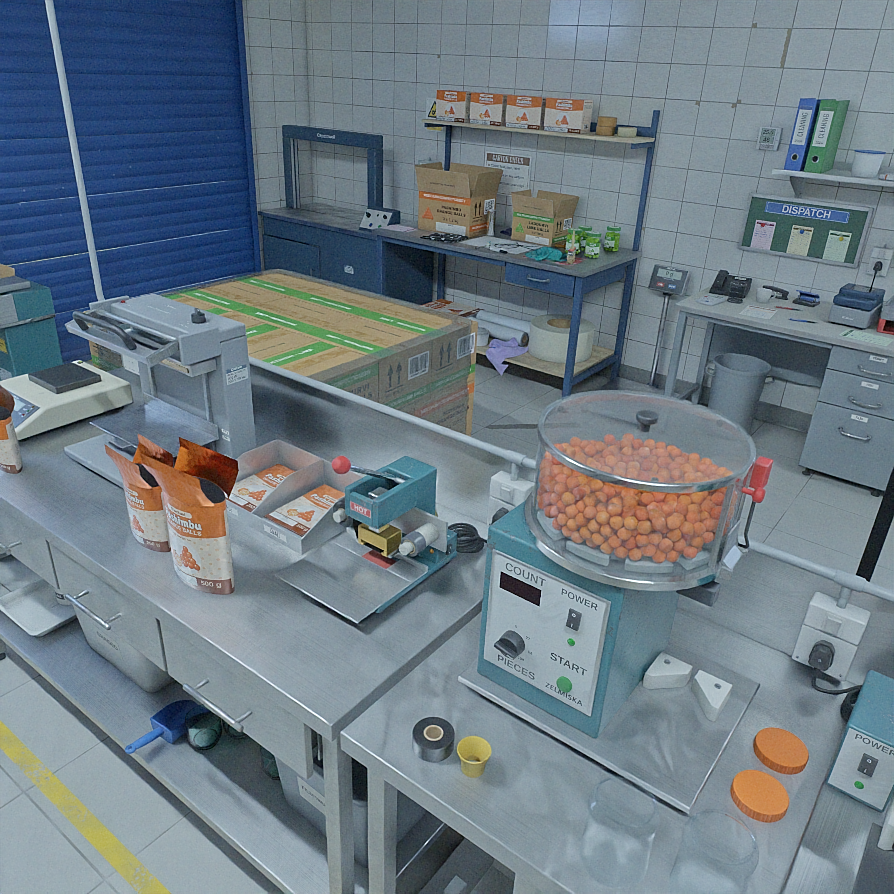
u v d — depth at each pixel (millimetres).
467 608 1531
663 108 4265
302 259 5578
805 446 3845
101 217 4763
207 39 4984
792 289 4180
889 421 3567
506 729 1257
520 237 4733
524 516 1191
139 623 1602
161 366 2006
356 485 1525
